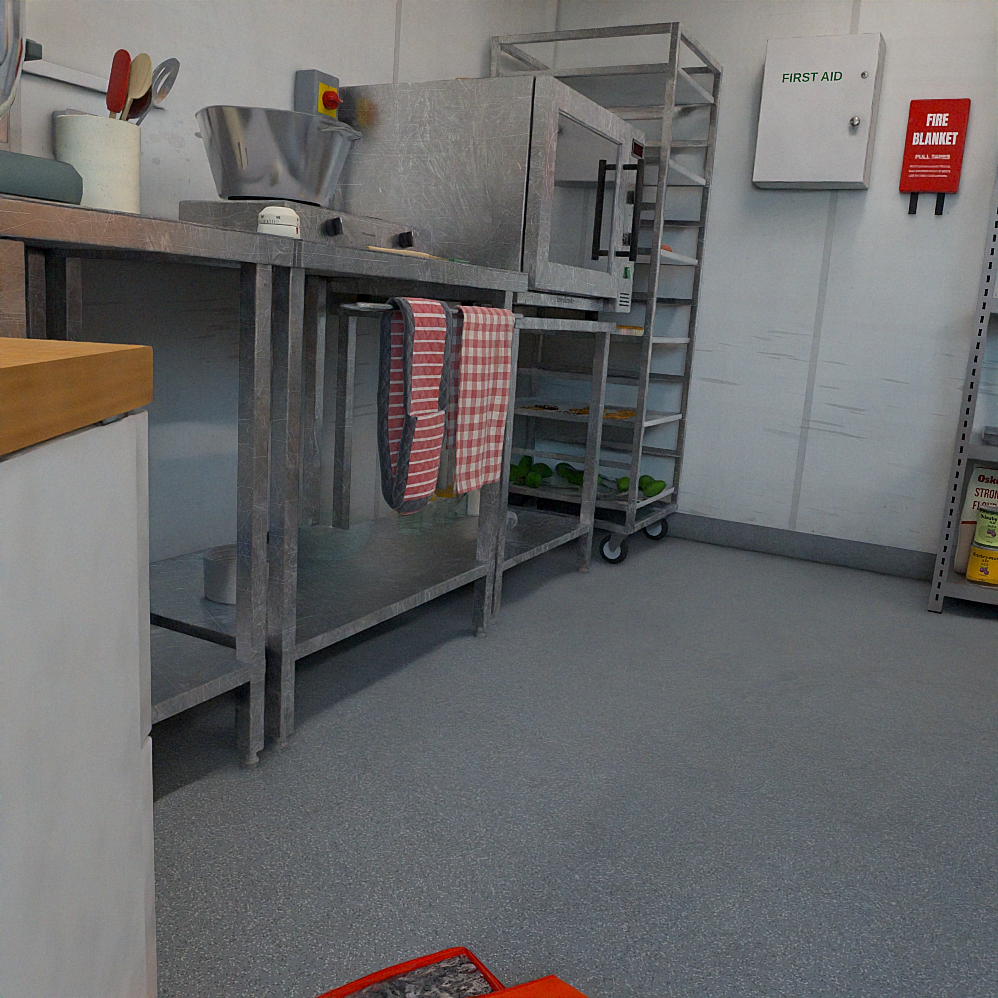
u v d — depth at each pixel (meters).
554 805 1.558
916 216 3.040
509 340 2.004
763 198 3.257
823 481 3.303
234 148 1.692
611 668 2.193
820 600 2.870
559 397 3.732
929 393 3.101
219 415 2.262
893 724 1.975
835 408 3.249
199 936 1.174
